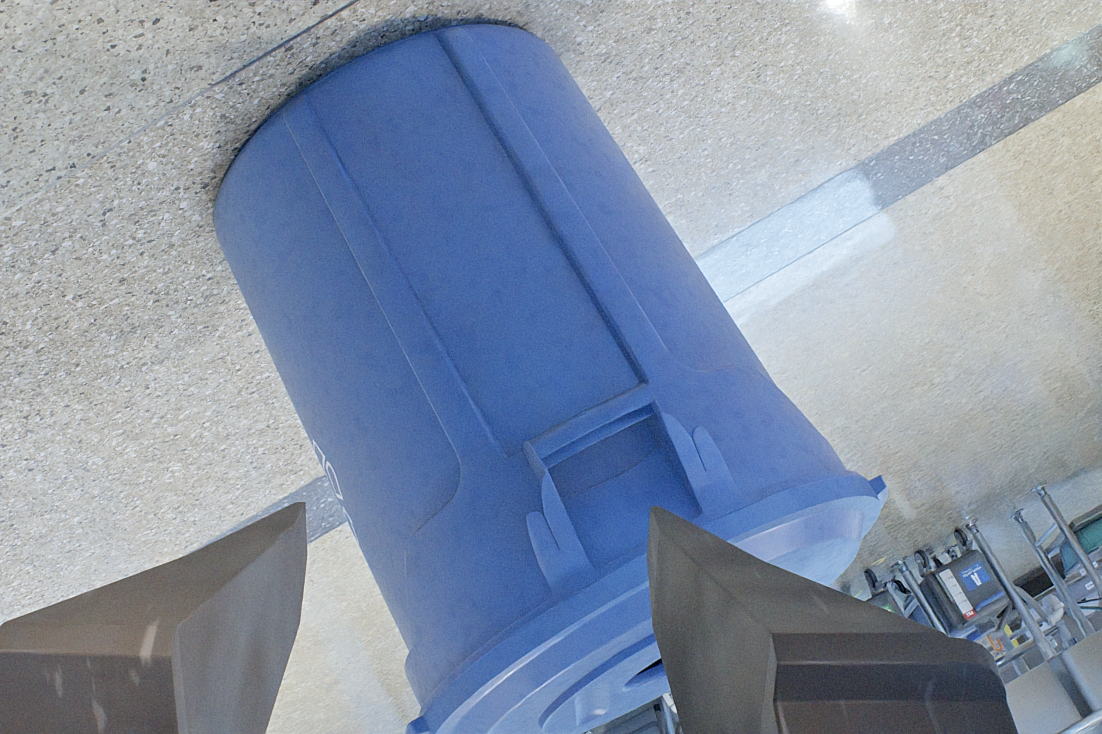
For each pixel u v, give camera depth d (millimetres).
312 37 2106
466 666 1975
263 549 268
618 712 2285
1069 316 5155
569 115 2224
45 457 2711
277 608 278
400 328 2054
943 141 3421
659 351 2030
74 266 2282
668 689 2318
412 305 2054
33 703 225
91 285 2344
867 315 4155
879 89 3055
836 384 4535
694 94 2730
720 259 3384
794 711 225
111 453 2815
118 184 2170
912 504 6422
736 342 2152
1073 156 3893
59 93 1953
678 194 3028
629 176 2238
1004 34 3111
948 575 7272
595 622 1927
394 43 2188
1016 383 5565
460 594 1990
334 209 2114
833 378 4474
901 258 3914
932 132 3352
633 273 2102
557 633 1911
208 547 268
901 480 5960
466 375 2031
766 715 231
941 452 5893
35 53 1871
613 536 1931
